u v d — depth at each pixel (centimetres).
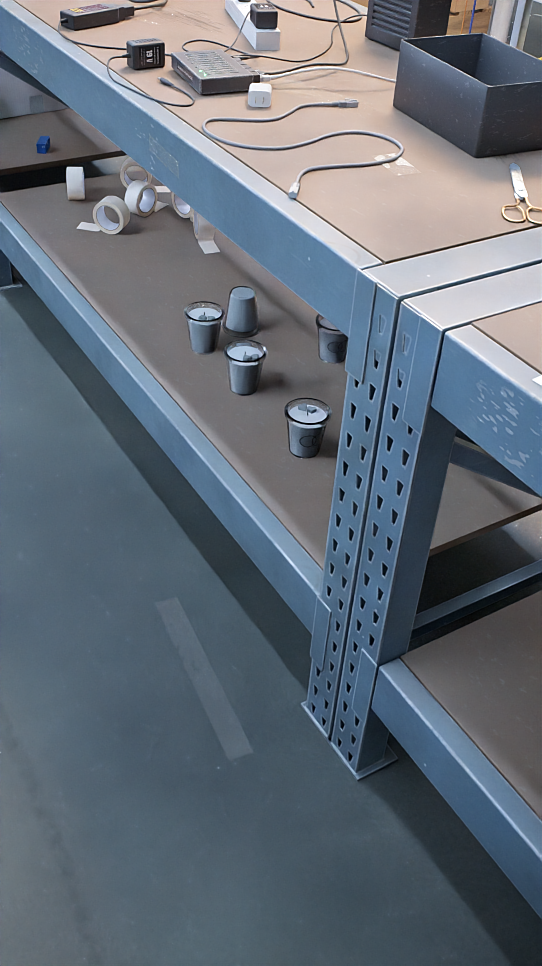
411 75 158.9
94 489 219.8
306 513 171.5
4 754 164.4
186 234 257.2
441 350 109.0
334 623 154.0
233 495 174.8
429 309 111.1
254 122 156.6
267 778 163.3
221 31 197.8
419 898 148.2
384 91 172.6
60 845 152.0
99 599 193.4
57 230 255.1
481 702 140.8
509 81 161.8
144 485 221.8
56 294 233.6
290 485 177.4
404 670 144.9
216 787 161.5
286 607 194.3
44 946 139.8
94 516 212.6
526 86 144.5
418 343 111.7
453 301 112.9
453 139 152.5
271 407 196.6
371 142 152.2
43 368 257.5
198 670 180.6
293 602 165.5
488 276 119.6
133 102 161.8
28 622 187.7
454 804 137.5
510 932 144.8
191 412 193.8
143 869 149.6
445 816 159.4
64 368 258.0
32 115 321.8
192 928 142.9
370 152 148.8
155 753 166.1
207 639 186.6
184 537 208.8
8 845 151.6
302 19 208.5
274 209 131.7
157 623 189.2
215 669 181.0
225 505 179.3
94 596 194.0
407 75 159.9
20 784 160.1
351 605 147.9
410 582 136.6
